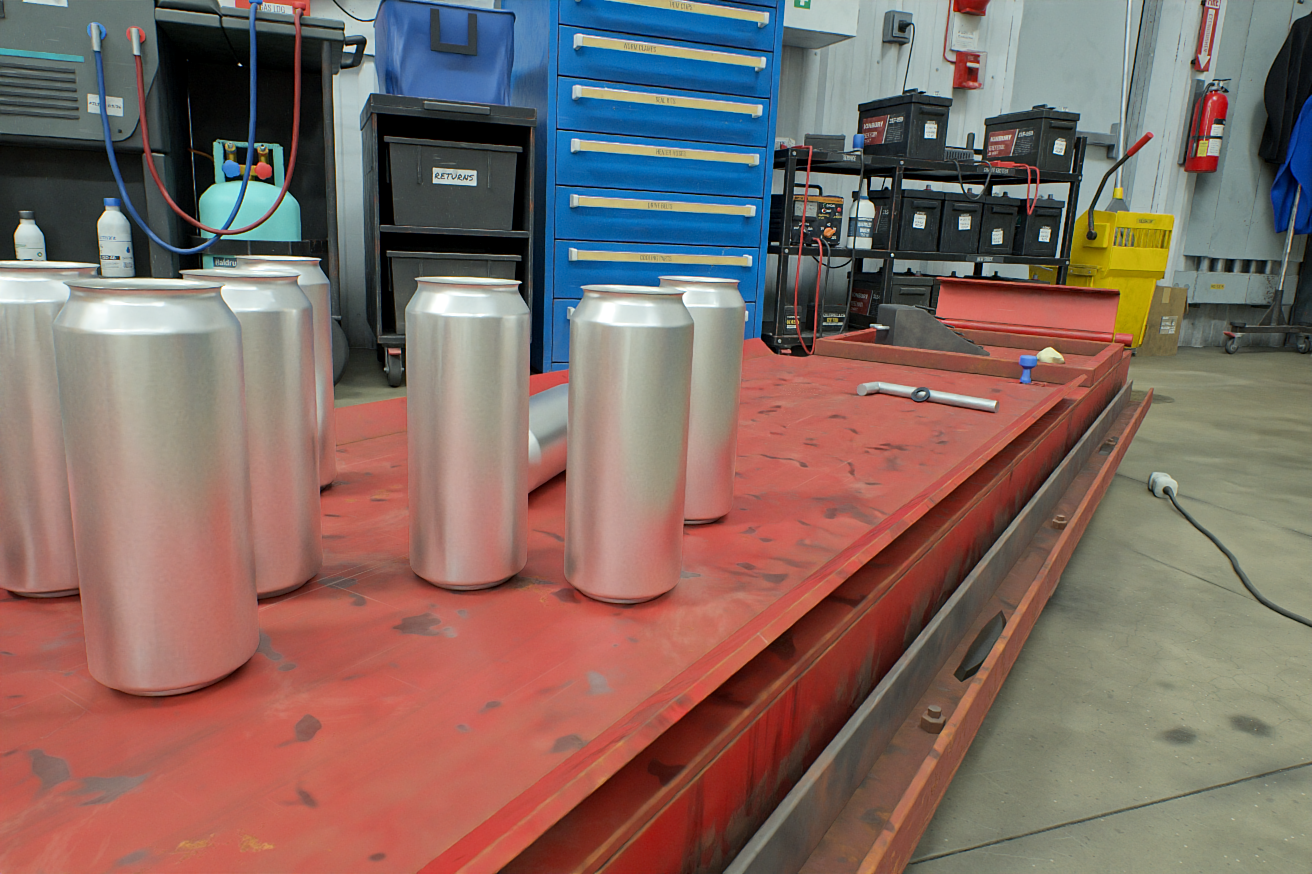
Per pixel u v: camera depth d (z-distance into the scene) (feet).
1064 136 10.850
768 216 9.658
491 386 1.515
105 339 1.072
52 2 6.544
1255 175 14.785
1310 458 7.215
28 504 1.435
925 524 2.268
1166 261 12.121
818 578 1.598
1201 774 2.733
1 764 1.052
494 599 1.580
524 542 1.656
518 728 1.179
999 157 11.414
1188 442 7.611
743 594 1.654
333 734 1.145
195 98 8.568
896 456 2.780
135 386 1.090
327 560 1.723
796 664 1.493
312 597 1.553
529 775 1.079
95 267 1.477
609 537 1.530
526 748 1.135
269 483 1.475
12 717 1.149
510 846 0.840
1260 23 14.086
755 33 9.149
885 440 2.997
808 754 1.613
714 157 9.156
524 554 1.662
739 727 1.316
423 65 7.960
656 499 1.529
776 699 1.432
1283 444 7.716
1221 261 15.188
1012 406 3.756
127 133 6.890
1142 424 8.320
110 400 1.089
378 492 2.165
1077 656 3.490
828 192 12.614
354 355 10.221
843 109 12.401
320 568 1.611
